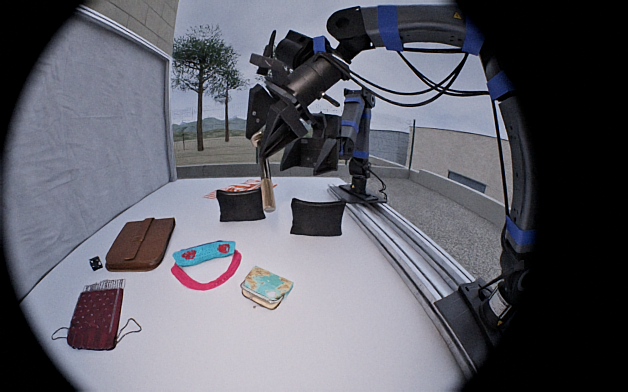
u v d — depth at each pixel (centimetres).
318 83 23.7
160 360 16.5
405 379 12.0
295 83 23.7
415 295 25.5
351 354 18.4
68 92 27.1
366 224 49.3
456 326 13.2
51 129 24.7
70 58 22.2
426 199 305.9
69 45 19.1
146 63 64.7
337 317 25.3
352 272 35.3
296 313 26.9
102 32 29.9
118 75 48.2
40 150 22.1
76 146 36.2
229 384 15.1
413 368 13.1
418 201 295.6
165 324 22.7
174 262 38.2
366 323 23.1
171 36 104.3
